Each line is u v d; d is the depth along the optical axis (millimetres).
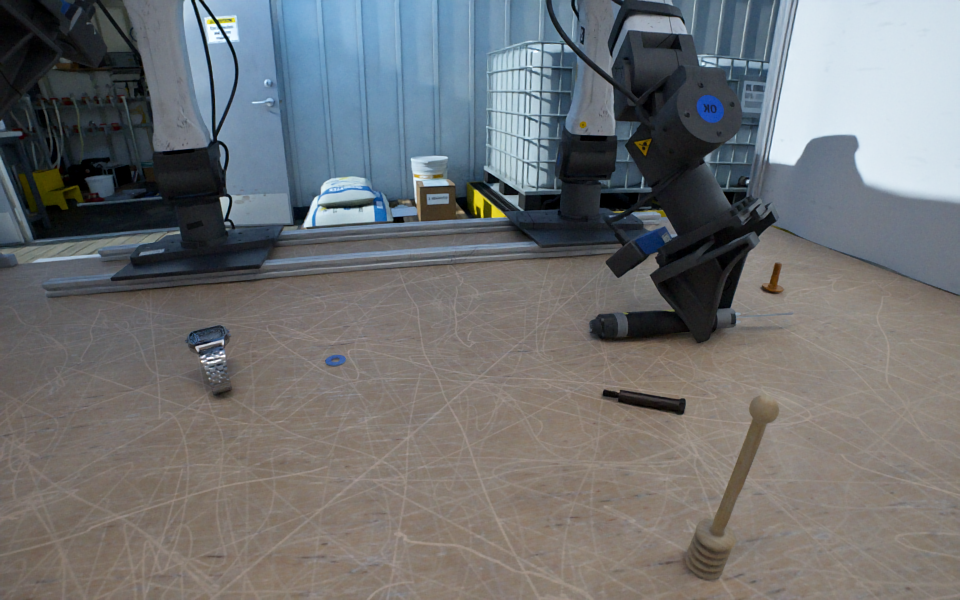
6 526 248
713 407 362
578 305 540
